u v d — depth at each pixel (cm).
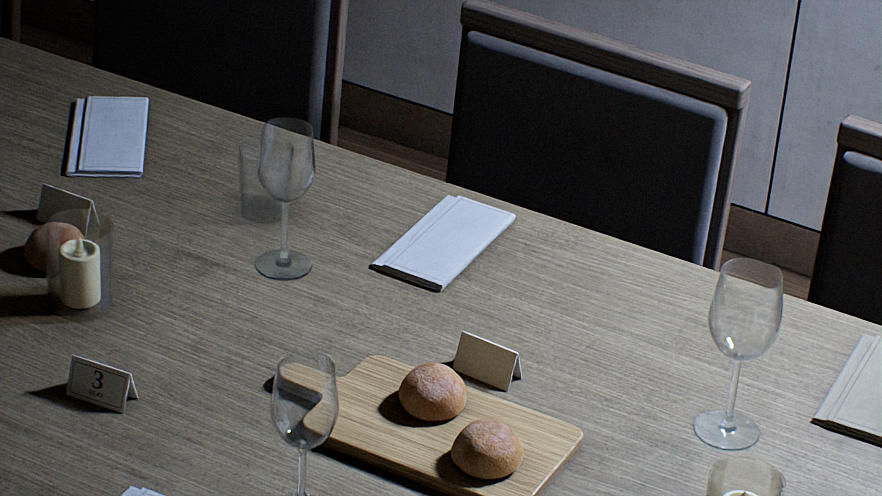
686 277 291.2
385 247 292.6
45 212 292.2
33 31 495.2
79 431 256.8
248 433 258.5
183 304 279.1
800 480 257.6
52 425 257.4
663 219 322.3
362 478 253.1
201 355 270.5
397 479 253.3
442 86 452.6
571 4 429.6
